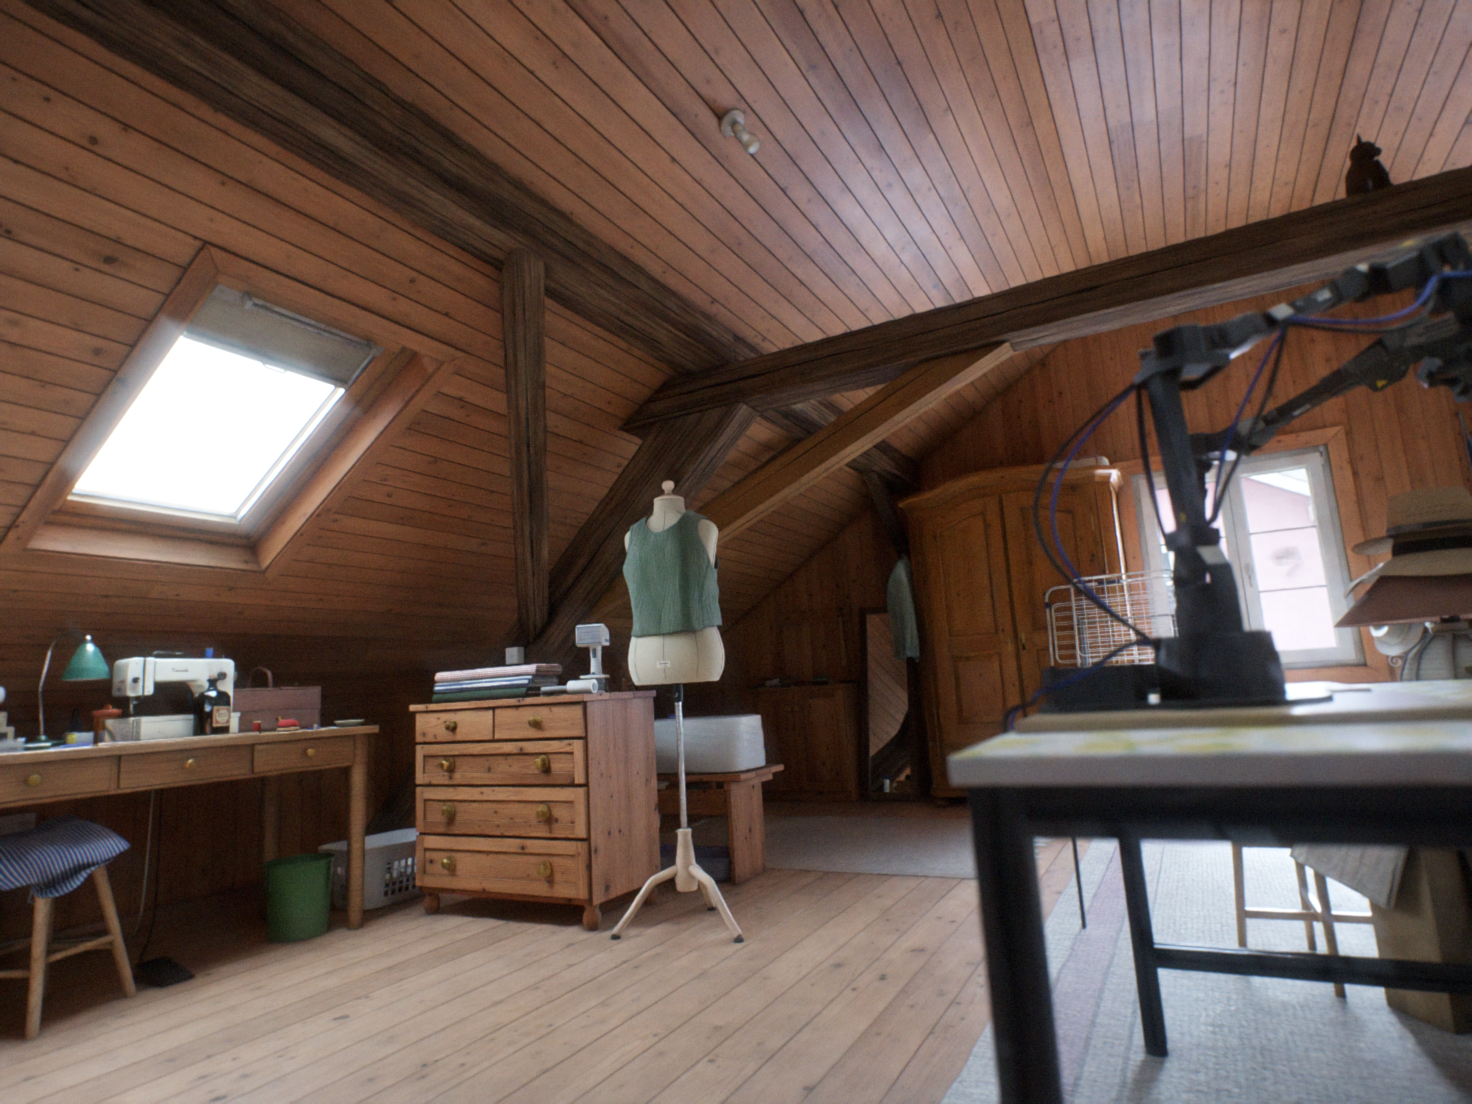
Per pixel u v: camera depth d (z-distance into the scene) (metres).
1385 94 3.505
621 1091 1.721
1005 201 3.980
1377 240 2.472
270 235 2.228
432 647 4.412
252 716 3.227
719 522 3.506
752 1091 1.687
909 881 3.362
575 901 2.948
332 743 3.150
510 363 2.857
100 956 2.988
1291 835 0.573
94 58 1.738
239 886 4.038
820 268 3.628
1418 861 1.795
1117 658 4.807
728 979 2.350
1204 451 1.436
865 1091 1.659
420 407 2.993
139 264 2.107
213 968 2.757
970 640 5.201
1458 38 3.083
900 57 2.916
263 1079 1.883
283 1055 2.010
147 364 2.316
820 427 4.458
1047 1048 0.628
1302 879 2.288
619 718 3.178
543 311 2.726
